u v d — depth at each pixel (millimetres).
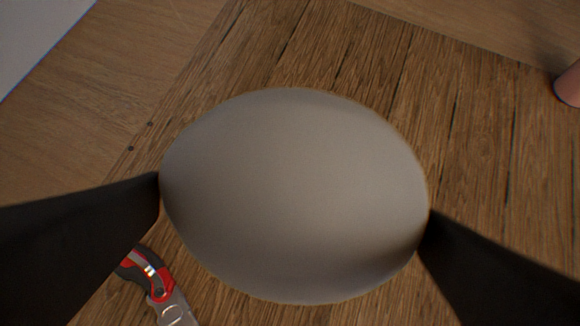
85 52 488
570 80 523
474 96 531
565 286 66
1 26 407
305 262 88
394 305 387
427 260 110
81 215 72
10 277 53
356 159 89
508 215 450
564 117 533
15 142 421
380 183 90
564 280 69
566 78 530
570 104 538
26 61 455
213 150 92
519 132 511
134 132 444
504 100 534
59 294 66
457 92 531
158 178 112
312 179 86
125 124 447
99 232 78
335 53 538
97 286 81
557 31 619
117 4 533
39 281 60
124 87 471
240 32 535
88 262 75
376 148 93
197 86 483
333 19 569
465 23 602
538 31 614
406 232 95
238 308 368
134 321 352
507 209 454
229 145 90
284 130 90
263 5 565
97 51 491
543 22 626
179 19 534
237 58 512
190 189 93
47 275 62
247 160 88
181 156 98
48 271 62
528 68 570
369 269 93
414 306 389
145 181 103
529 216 453
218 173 89
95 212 76
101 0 533
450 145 487
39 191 399
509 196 462
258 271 91
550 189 474
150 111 459
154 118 454
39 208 69
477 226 439
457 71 549
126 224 92
